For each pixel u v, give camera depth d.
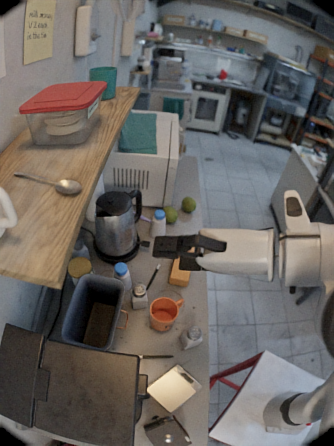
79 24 0.515
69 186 0.331
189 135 3.487
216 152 3.219
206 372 0.598
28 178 0.340
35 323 0.579
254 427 0.508
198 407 0.517
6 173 0.345
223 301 1.732
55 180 0.341
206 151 3.202
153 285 0.791
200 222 1.011
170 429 0.371
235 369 0.909
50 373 0.299
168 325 0.641
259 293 1.798
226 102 3.180
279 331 1.567
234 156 3.212
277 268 1.983
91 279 0.640
